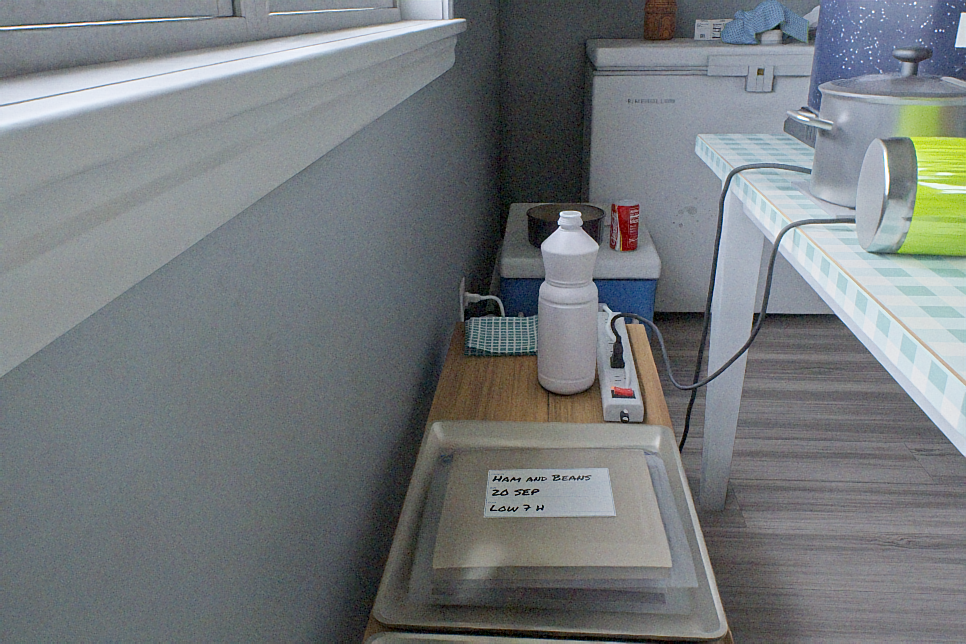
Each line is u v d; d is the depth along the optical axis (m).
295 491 0.618
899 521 1.619
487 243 2.561
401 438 1.074
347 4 1.072
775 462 1.831
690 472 1.797
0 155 0.227
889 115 0.867
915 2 1.023
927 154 0.723
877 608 1.390
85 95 0.301
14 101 0.285
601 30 2.940
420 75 1.103
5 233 0.256
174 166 0.372
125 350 0.364
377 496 0.924
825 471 1.793
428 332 1.305
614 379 1.133
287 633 0.604
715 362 1.532
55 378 0.312
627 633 0.689
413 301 1.153
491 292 2.676
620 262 1.896
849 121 0.900
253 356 0.524
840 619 1.367
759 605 1.401
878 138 0.759
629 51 2.337
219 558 0.474
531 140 3.107
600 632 0.690
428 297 1.299
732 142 1.387
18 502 0.291
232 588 0.495
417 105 1.159
